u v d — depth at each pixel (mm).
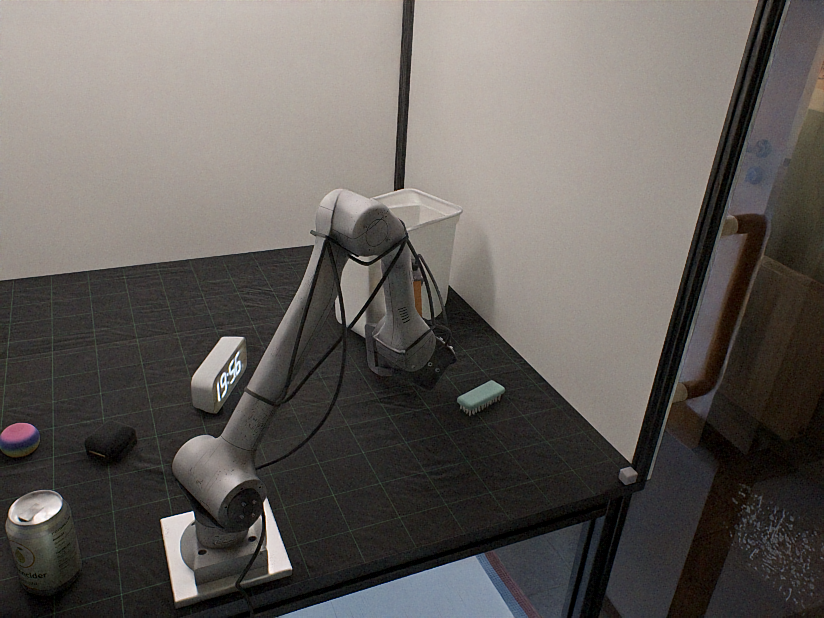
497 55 1295
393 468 1075
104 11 1366
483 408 1216
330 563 913
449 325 1460
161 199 1571
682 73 907
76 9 1347
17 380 1215
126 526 948
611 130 1044
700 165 902
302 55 1547
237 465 836
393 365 1061
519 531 1043
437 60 1512
